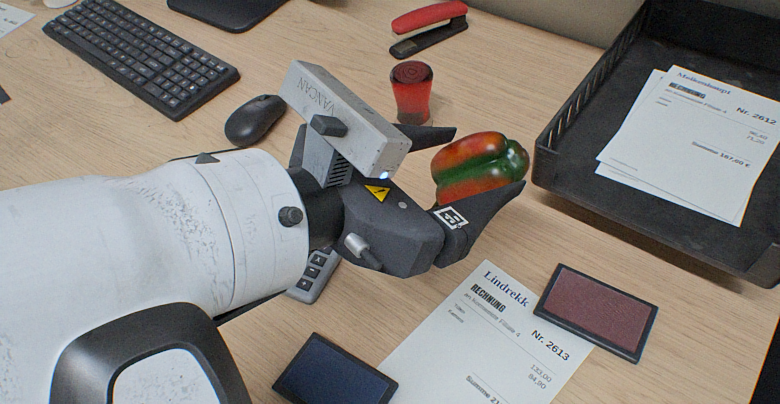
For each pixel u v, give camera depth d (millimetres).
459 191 457
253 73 870
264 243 268
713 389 499
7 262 199
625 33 658
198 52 877
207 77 837
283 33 935
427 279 601
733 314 543
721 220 535
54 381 204
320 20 951
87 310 214
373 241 323
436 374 531
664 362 519
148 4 1039
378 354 550
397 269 334
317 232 313
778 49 650
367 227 318
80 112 846
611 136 620
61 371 204
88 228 219
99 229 221
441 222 343
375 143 272
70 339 211
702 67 681
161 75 862
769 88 646
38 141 810
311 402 513
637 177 576
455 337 554
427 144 466
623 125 627
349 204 322
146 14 1016
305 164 323
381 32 911
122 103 851
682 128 616
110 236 222
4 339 197
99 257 217
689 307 552
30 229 208
